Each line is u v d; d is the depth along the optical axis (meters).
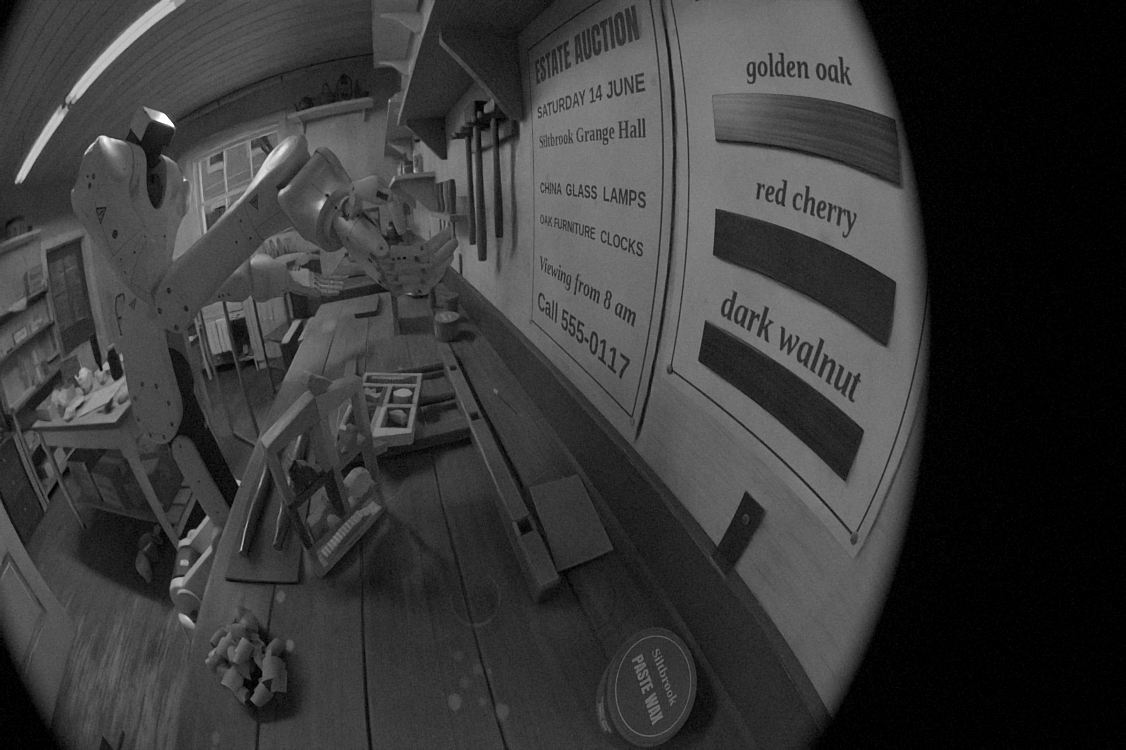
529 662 0.219
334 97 2.686
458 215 0.950
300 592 0.295
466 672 0.221
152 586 0.793
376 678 0.217
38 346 0.898
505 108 0.504
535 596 0.270
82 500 0.802
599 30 0.259
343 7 1.719
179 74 1.483
